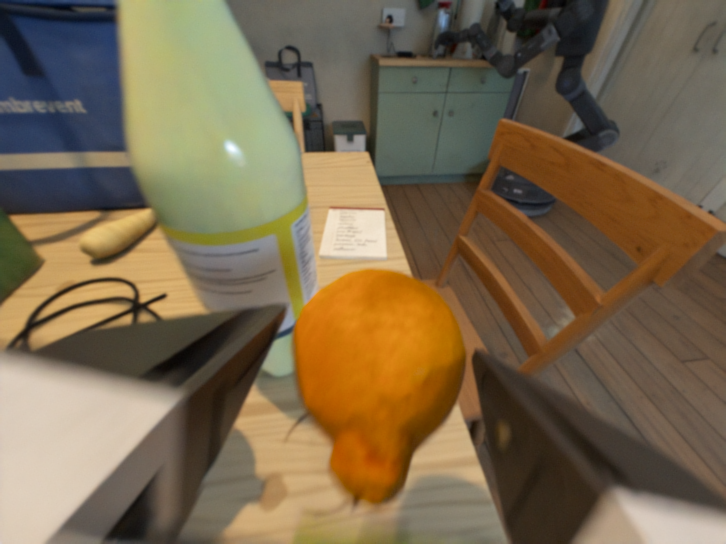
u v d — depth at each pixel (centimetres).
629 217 37.2
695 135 178.6
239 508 21.0
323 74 207.2
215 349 7.4
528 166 54.2
